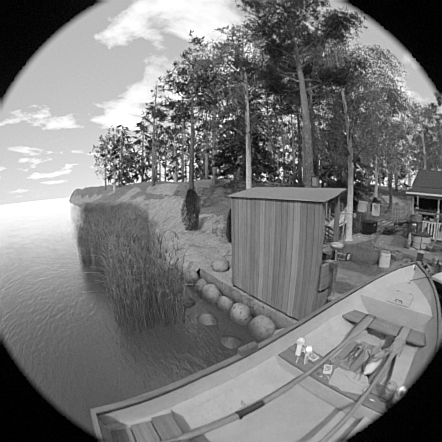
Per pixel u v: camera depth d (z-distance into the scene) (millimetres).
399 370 1111
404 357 1236
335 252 2688
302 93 5809
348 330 1939
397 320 1761
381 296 2090
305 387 1326
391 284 2333
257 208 3616
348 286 4000
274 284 3391
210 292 4544
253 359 1530
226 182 14021
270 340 1622
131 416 889
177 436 784
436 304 1408
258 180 12482
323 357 1486
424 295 1804
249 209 3795
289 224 3053
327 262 2756
